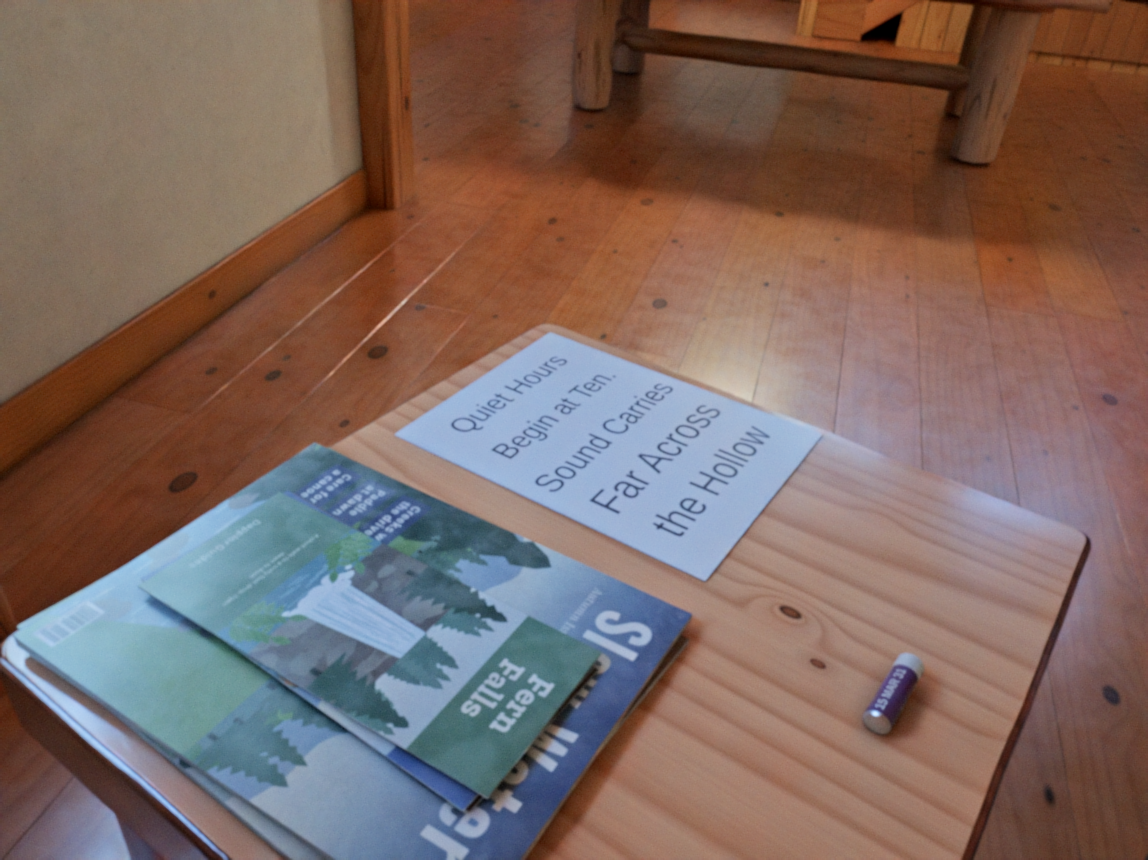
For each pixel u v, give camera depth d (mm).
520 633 479
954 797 430
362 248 2387
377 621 480
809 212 2777
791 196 2883
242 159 2036
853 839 410
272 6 2025
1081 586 1478
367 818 394
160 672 452
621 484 609
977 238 2680
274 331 2007
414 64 3966
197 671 454
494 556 534
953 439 1807
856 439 1788
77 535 1446
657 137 3306
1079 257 2605
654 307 2203
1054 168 3265
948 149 3382
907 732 459
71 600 485
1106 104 4061
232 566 507
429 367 1920
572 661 465
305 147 2271
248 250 2104
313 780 408
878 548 573
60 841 1037
